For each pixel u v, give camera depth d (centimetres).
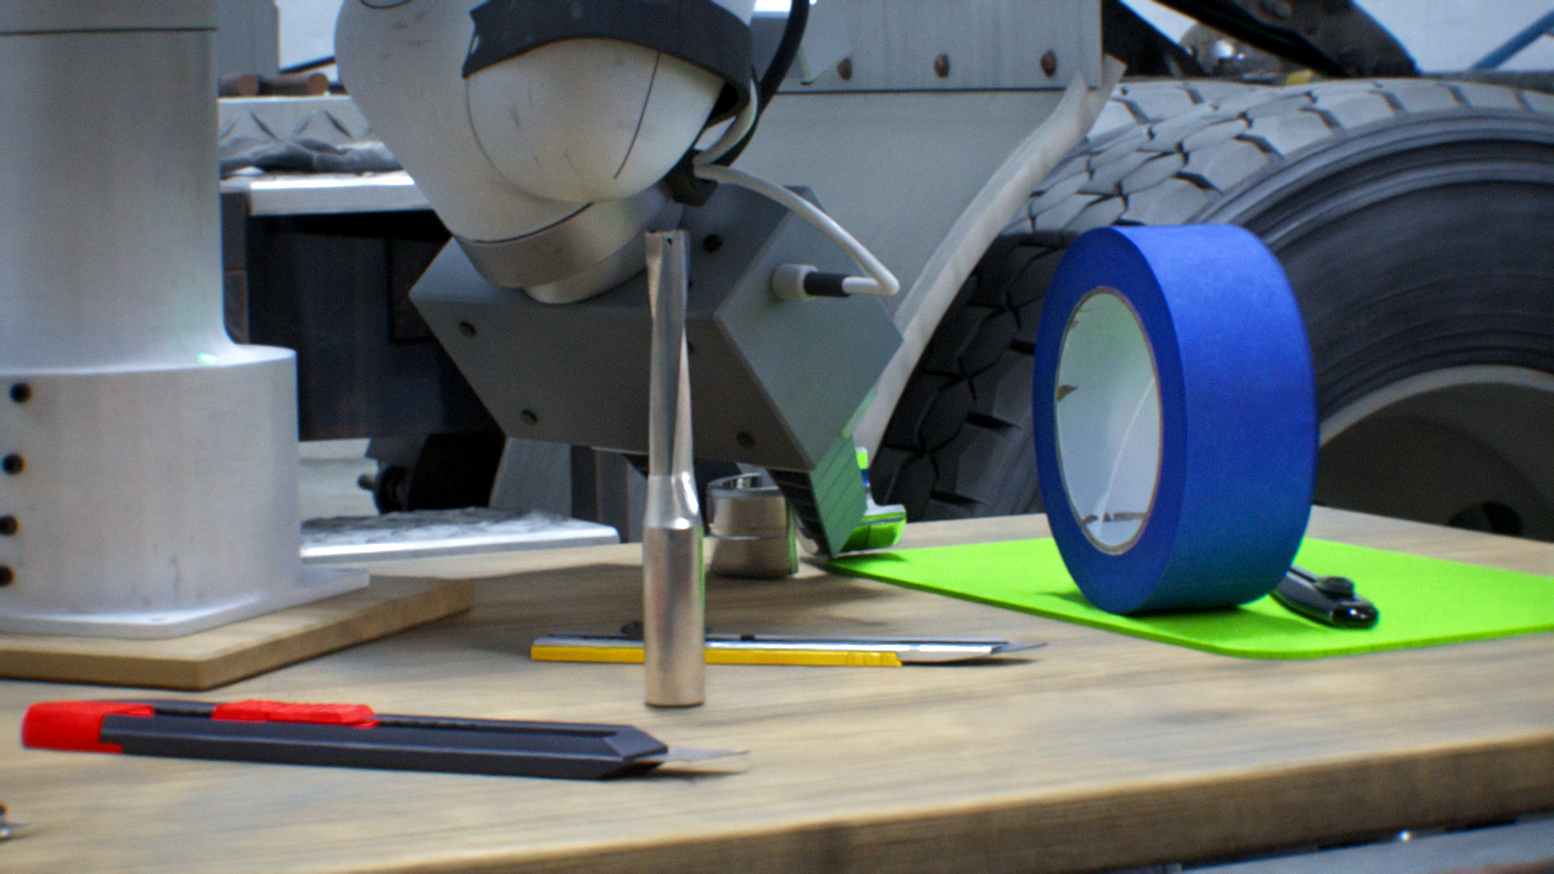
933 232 271.9
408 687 101.3
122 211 106.8
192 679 100.6
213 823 82.1
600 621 113.8
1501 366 292.9
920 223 274.6
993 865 84.4
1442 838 89.1
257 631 105.0
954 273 266.2
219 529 106.9
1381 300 284.3
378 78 111.2
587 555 130.4
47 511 105.1
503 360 121.8
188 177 108.3
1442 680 99.5
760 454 117.6
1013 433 272.6
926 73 292.3
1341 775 88.5
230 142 262.2
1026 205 294.2
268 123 319.9
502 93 107.7
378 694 100.2
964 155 278.2
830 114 305.2
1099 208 283.4
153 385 105.4
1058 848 85.1
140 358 107.0
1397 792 89.3
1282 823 87.9
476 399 337.0
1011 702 97.4
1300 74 463.9
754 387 114.6
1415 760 89.5
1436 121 286.5
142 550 105.6
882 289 111.9
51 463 104.9
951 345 283.1
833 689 100.1
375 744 88.7
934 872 83.7
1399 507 321.2
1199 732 92.3
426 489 450.9
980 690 99.5
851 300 117.3
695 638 97.4
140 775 88.1
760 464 118.1
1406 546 129.2
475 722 90.0
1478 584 117.0
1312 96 291.2
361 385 332.0
